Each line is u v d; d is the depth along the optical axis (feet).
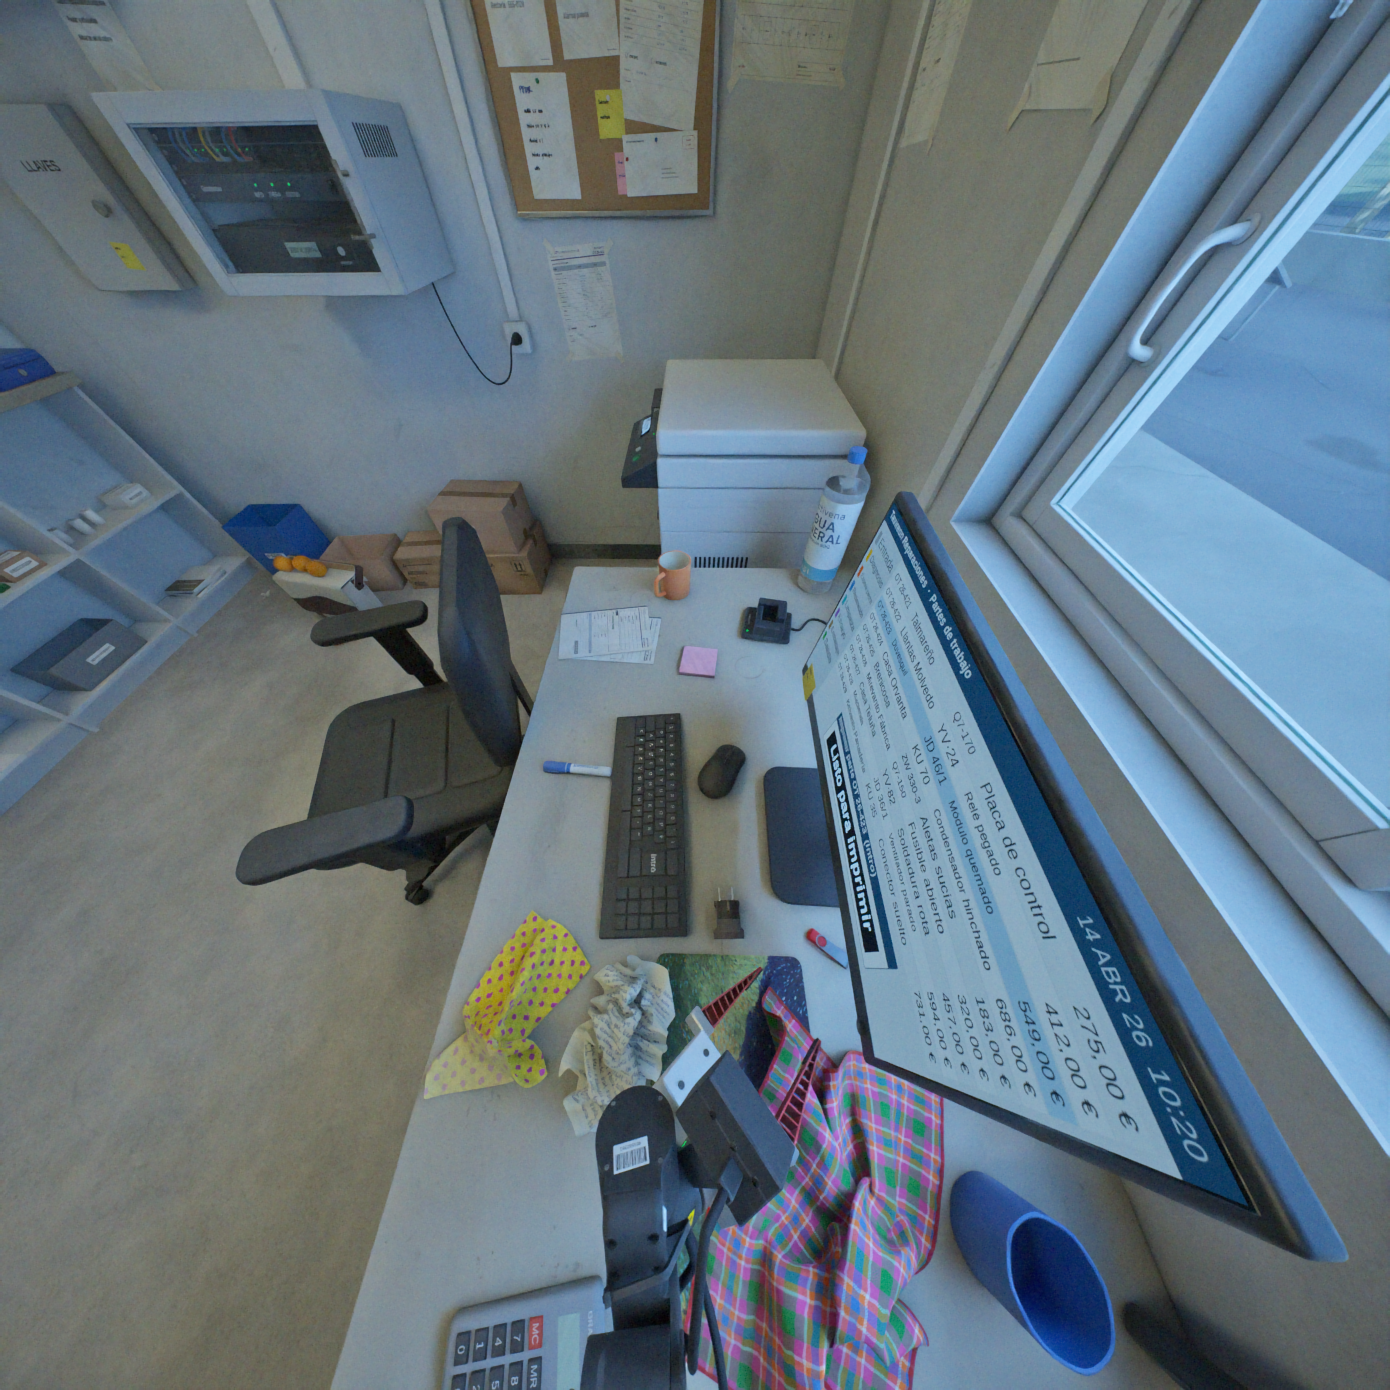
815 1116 1.367
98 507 5.750
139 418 5.763
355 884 4.188
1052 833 0.753
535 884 1.934
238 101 2.869
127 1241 2.812
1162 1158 0.556
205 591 6.554
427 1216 1.329
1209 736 1.349
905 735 1.243
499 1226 1.315
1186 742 1.387
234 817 4.629
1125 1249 1.276
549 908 1.872
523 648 6.187
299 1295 2.672
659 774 2.197
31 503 5.166
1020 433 1.946
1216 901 1.145
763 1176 0.793
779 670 2.725
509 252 4.319
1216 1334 1.123
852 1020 1.620
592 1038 1.531
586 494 6.525
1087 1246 1.281
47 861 4.355
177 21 3.294
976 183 2.158
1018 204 1.875
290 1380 2.485
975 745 0.959
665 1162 0.858
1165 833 1.261
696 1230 1.299
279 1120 3.161
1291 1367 0.985
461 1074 1.521
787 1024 1.601
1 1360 2.536
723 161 3.796
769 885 1.922
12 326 4.944
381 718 3.438
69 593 5.494
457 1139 1.433
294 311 4.761
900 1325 1.137
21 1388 2.477
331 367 5.205
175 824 4.586
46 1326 2.609
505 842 2.055
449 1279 1.254
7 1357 2.542
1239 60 1.146
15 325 4.936
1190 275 1.426
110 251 4.214
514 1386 1.111
